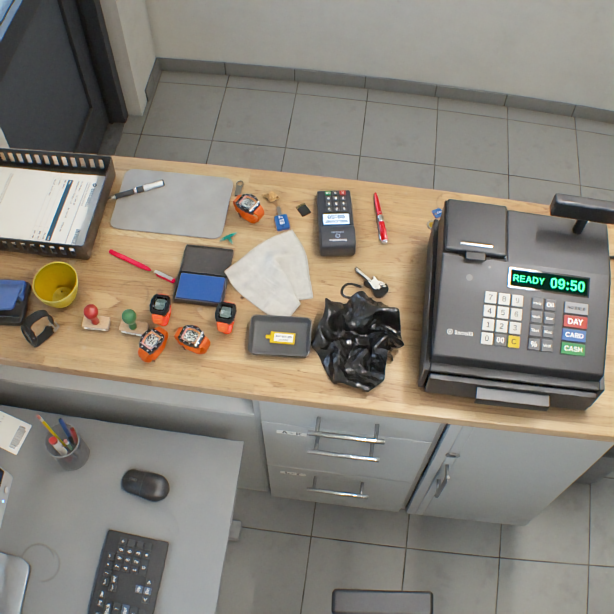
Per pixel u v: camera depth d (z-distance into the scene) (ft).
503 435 5.521
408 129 10.453
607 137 10.470
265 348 5.472
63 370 5.443
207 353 5.463
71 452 5.539
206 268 5.761
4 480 5.327
